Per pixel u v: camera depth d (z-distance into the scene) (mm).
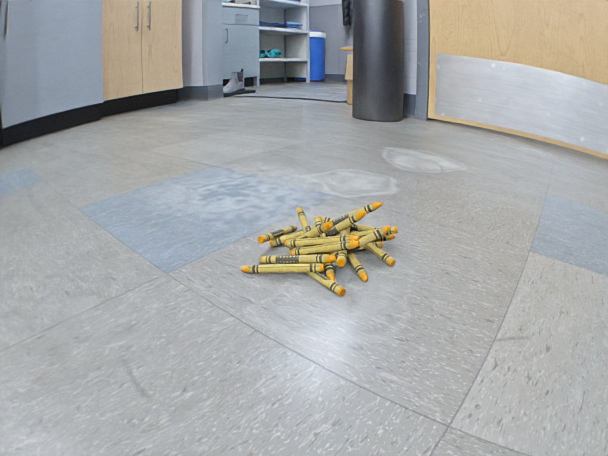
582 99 990
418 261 403
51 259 400
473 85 1267
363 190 622
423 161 811
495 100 1229
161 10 1920
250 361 268
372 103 1328
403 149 919
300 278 376
